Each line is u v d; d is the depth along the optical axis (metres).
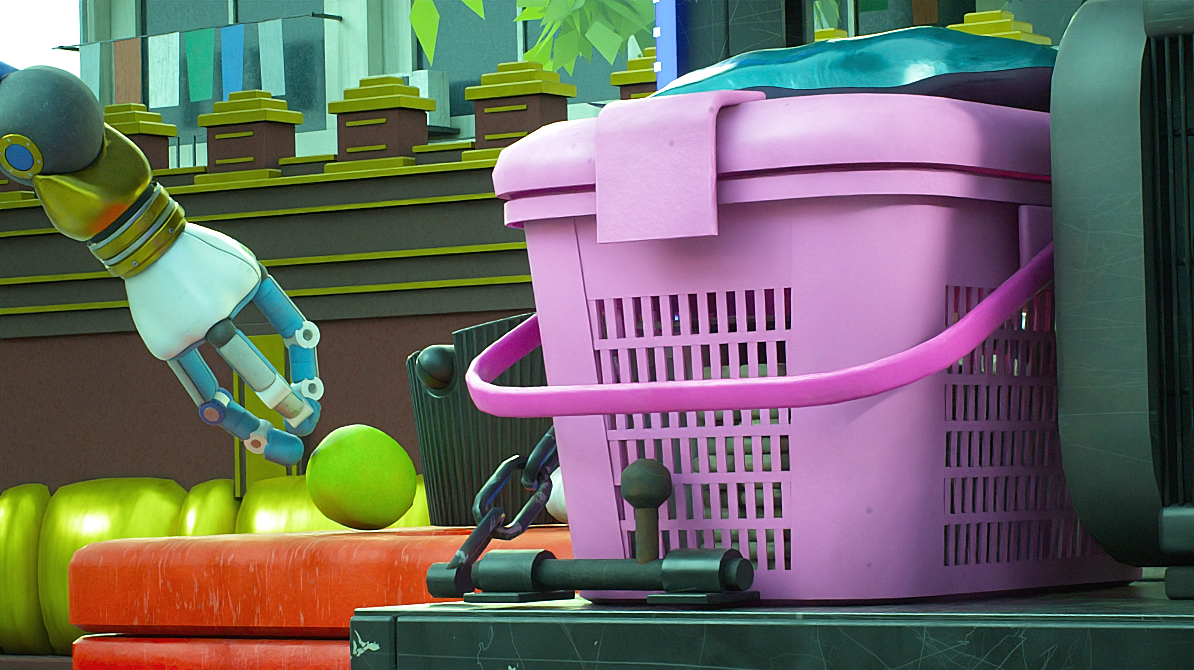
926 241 1.357
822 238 1.351
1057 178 1.353
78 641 2.131
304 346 2.166
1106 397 1.337
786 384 1.328
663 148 1.372
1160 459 1.332
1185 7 1.325
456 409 2.200
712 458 1.419
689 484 1.452
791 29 1.720
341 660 1.995
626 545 1.419
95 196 2.076
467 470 2.200
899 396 1.355
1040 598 1.396
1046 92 1.468
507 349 1.481
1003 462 1.418
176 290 2.098
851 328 1.350
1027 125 1.407
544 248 1.435
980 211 1.390
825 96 1.356
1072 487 1.353
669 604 1.411
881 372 1.317
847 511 1.357
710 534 1.393
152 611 2.084
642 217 1.377
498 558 1.430
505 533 1.517
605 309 1.417
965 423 1.388
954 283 1.376
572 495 1.439
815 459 1.360
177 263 2.101
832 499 1.358
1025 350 1.426
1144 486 1.332
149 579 2.086
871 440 1.354
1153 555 1.360
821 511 1.360
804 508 1.364
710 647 1.342
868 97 1.353
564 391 1.393
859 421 1.353
